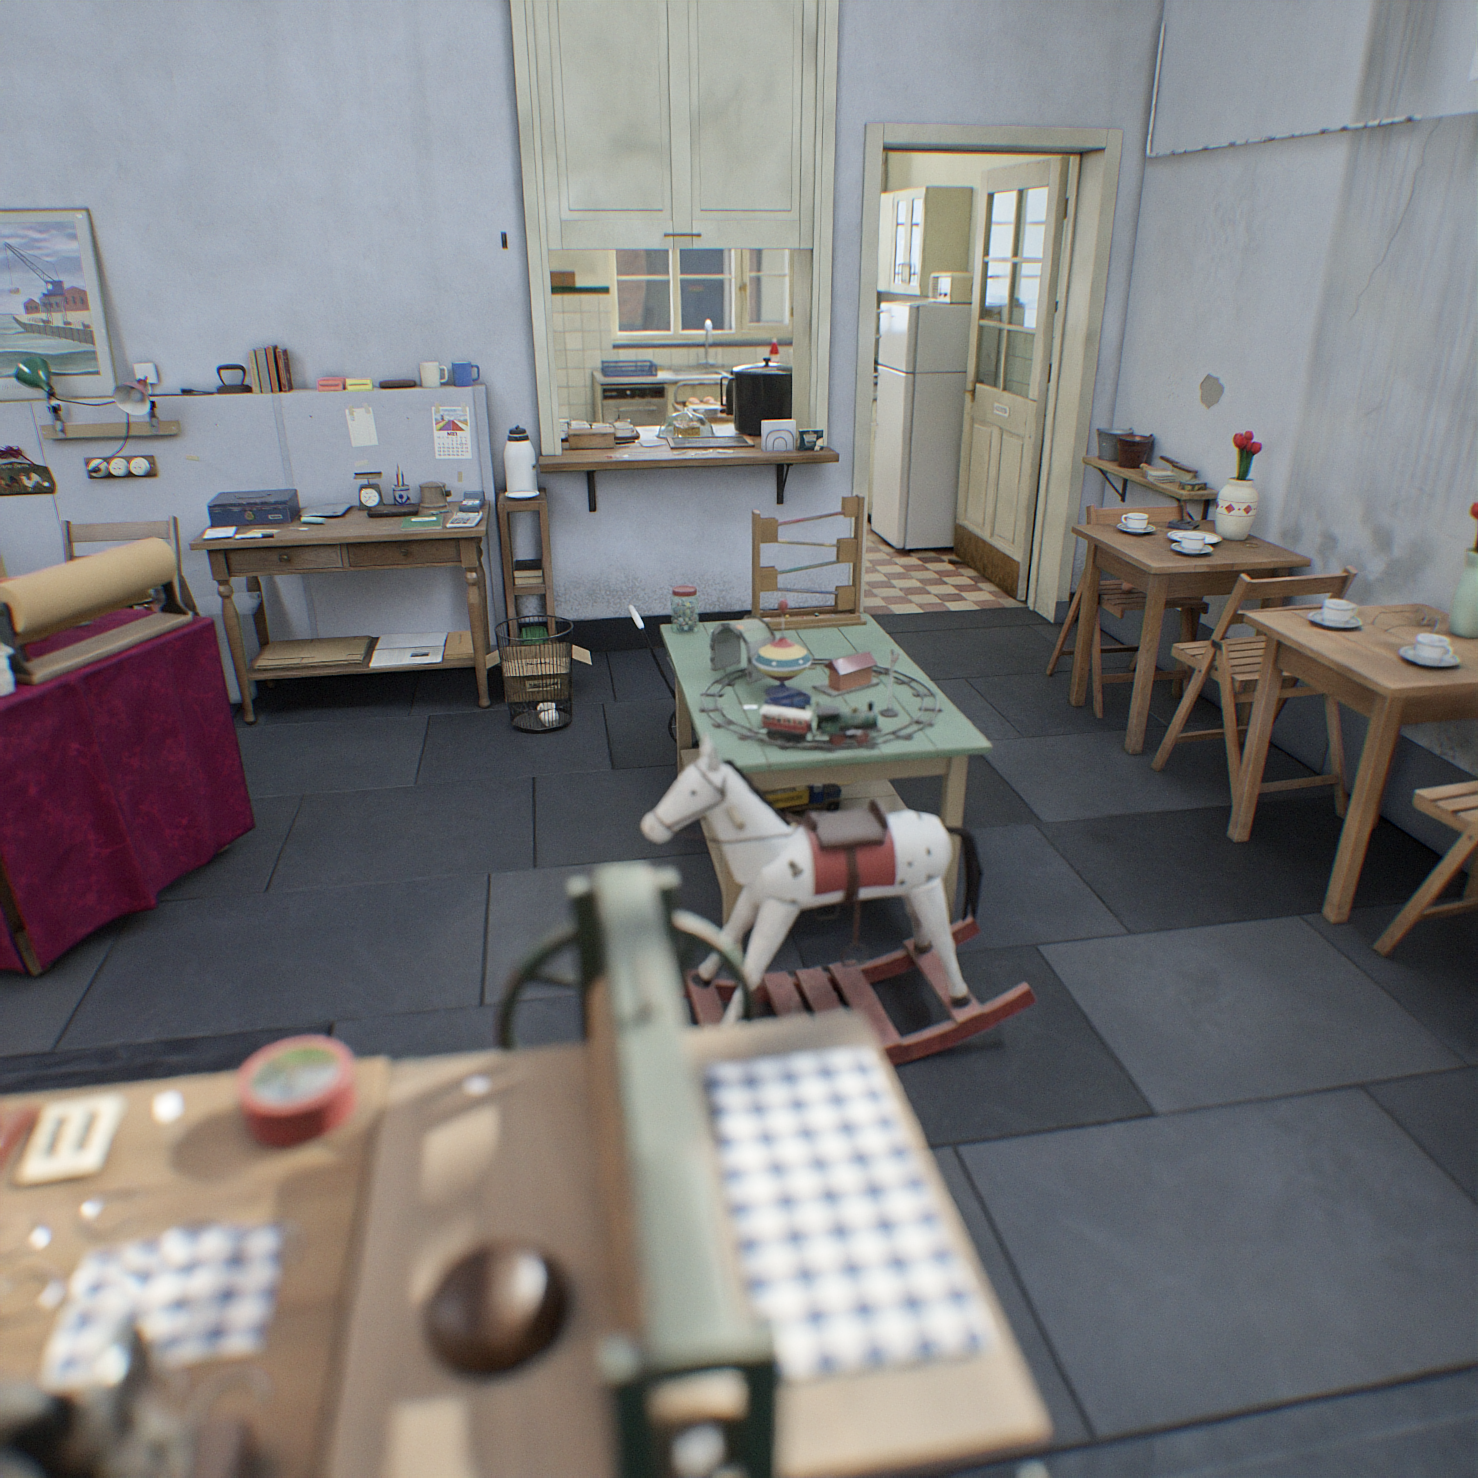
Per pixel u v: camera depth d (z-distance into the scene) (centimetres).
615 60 422.5
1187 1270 203.5
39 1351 105.3
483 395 454.6
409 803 378.1
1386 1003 275.9
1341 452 372.6
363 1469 86.0
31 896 274.0
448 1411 90.5
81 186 410.5
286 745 422.7
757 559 343.9
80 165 407.8
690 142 439.2
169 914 314.6
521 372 465.9
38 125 400.3
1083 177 490.7
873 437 716.6
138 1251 116.1
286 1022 270.3
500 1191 112.2
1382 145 342.4
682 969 141.4
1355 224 357.0
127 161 410.0
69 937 286.4
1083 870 336.3
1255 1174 224.8
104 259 421.6
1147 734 430.7
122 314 430.3
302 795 384.3
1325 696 368.1
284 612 476.9
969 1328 97.3
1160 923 309.6
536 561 485.6
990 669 497.7
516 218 441.9
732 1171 114.4
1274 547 402.4
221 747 330.4
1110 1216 215.3
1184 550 393.4
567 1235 107.2
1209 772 399.2
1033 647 525.2
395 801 379.5
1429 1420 175.9
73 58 394.1
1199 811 371.4
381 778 396.0
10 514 441.2
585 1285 101.9
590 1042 133.6
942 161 706.6
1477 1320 192.7
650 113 432.1
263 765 406.2
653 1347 72.3
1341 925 308.1
